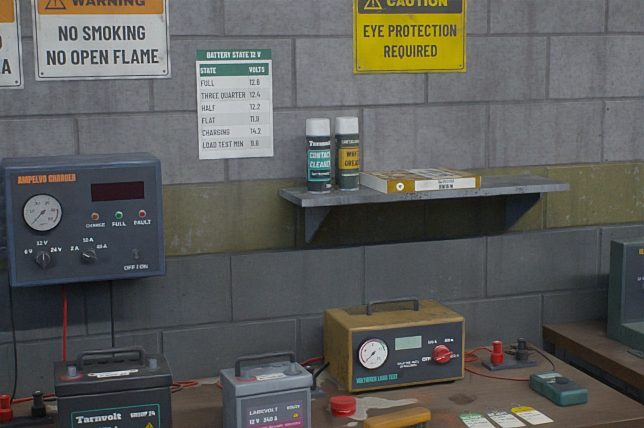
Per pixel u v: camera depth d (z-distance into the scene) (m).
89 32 2.670
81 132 2.707
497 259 3.150
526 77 3.088
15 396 2.758
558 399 2.647
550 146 3.147
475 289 3.142
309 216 2.891
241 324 2.927
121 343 2.825
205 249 2.859
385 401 2.701
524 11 3.054
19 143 2.663
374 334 2.724
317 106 2.900
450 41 2.988
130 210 2.564
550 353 3.265
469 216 3.098
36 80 2.647
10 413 2.545
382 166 2.986
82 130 2.707
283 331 2.967
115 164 2.538
